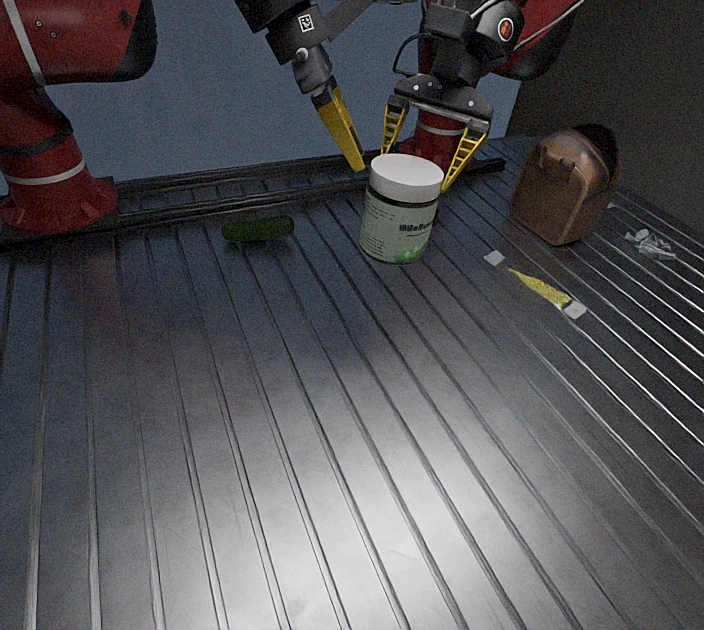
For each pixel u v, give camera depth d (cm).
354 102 260.1
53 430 58.1
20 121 71.3
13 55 60.4
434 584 48.9
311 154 269.2
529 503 56.4
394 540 51.8
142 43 67.9
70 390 62.6
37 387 62.5
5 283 76.7
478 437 62.7
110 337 70.1
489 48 51.1
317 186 104.3
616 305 86.5
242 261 86.5
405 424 63.4
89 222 84.6
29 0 59.2
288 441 59.8
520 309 83.3
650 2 224.8
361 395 66.2
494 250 97.1
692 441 65.2
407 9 239.0
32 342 68.1
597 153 86.4
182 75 209.4
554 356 75.3
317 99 43.0
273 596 47.8
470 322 79.6
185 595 46.2
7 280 77.3
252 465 56.9
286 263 87.3
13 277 79.7
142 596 45.8
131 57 67.9
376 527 52.7
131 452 56.8
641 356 77.1
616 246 101.9
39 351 67.0
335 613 46.2
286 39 42.1
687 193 233.8
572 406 68.0
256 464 57.1
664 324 83.7
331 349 72.2
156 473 55.1
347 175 115.7
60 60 63.4
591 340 79.0
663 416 68.1
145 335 71.0
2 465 54.2
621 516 56.2
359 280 85.4
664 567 52.2
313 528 52.7
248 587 47.2
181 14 193.9
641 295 89.5
